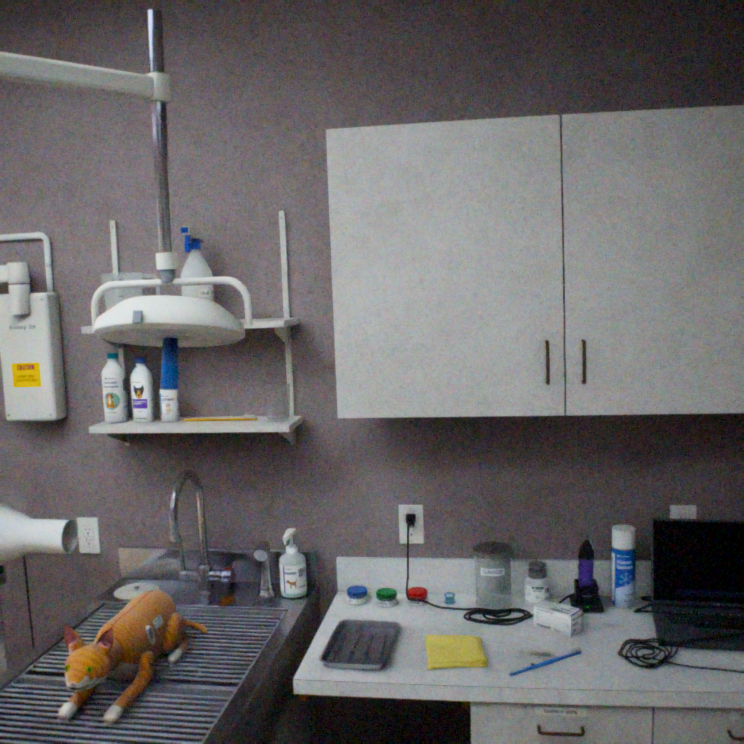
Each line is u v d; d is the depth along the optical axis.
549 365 1.880
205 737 1.576
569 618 1.993
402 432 2.299
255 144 2.272
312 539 2.376
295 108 2.243
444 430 2.280
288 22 2.219
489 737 1.806
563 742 1.781
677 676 1.771
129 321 1.387
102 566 2.492
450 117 2.182
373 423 2.309
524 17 2.123
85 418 2.445
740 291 1.825
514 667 1.853
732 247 1.817
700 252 1.829
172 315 1.389
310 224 2.273
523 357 1.918
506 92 2.152
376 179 1.924
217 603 2.249
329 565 2.377
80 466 2.465
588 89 2.119
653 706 1.720
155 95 1.453
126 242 2.362
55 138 2.361
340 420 2.323
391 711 2.399
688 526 2.127
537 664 1.851
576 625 2.011
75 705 1.669
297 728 2.182
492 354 1.928
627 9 2.081
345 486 2.343
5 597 2.559
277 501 2.380
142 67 2.297
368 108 2.213
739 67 2.055
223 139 2.284
